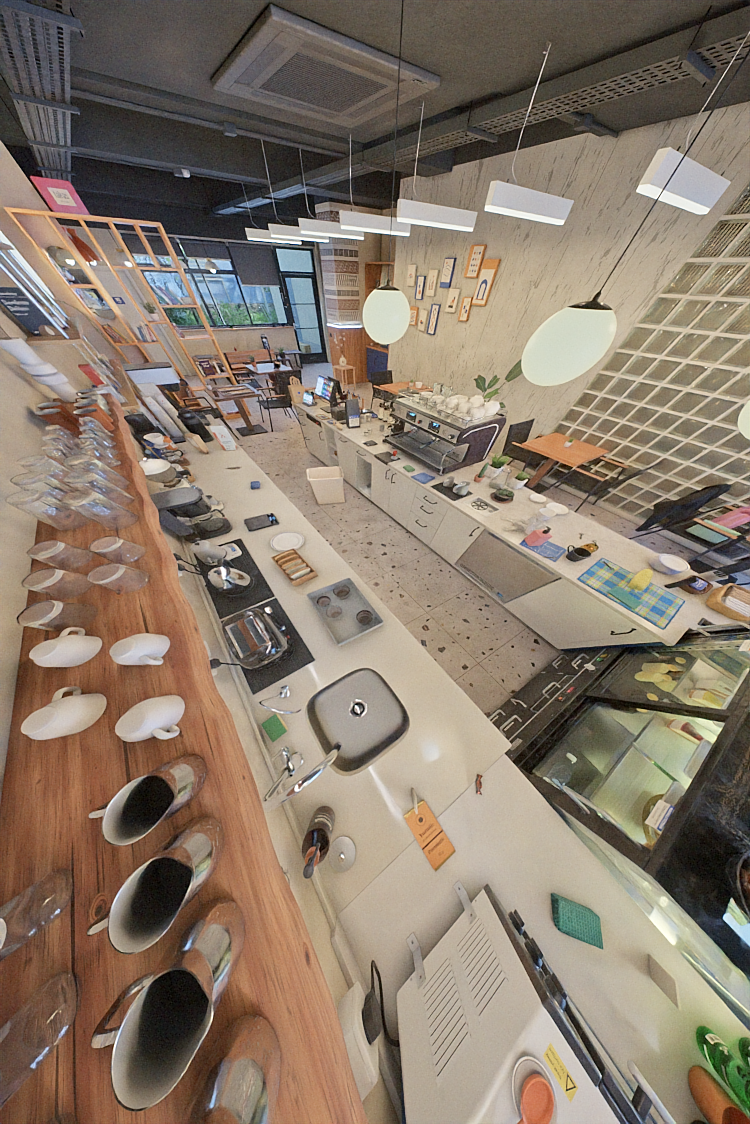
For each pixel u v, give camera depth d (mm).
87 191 3676
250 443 3965
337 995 500
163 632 435
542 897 646
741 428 798
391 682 976
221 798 301
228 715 388
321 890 627
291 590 1244
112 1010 196
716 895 474
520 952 488
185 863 231
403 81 1283
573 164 1885
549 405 2910
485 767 815
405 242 3106
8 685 367
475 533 1786
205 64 1279
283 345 6734
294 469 3485
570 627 1587
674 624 1183
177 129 2415
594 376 2471
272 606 1178
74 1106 189
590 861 689
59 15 943
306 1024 212
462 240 2659
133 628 438
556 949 596
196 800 299
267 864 282
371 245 4392
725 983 714
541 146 1948
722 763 606
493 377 3046
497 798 767
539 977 452
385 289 1499
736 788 577
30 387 1033
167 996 213
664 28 998
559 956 590
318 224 2608
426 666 1021
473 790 777
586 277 2149
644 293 1969
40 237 2515
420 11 977
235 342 6199
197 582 1228
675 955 596
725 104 1389
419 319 3510
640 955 594
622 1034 531
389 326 1611
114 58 1268
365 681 1106
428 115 1600
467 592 2203
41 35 1041
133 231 4335
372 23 1032
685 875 489
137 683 381
